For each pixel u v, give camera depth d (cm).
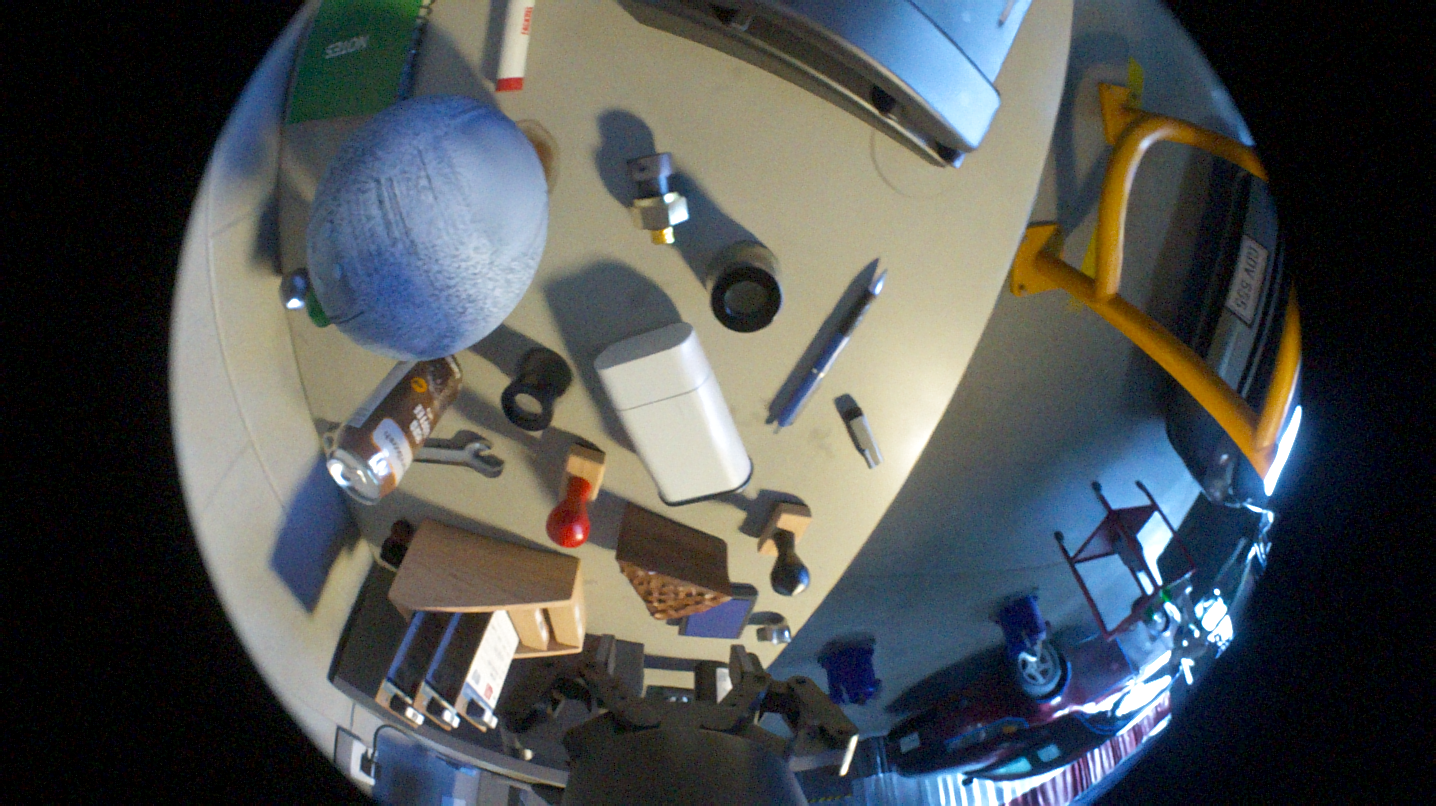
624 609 47.3
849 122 23.0
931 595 217.4
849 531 40.5
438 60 18.8
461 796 52.9
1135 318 75.0
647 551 34.1
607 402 32.2
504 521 39.1
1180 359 59.5
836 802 303.8
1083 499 187.5
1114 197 71.9
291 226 22.4
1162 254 116.3
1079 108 92.7
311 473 33.0
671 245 26.7
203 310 13.7
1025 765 570.3
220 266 15.2
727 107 22.5
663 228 24.1
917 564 197.8
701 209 25.6
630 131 23.0
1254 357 71.4
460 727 32.0
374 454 18.9
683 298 28.4
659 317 29.0
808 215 25.9
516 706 11.6
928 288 28.4
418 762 41.3
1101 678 227.0
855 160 24.2
